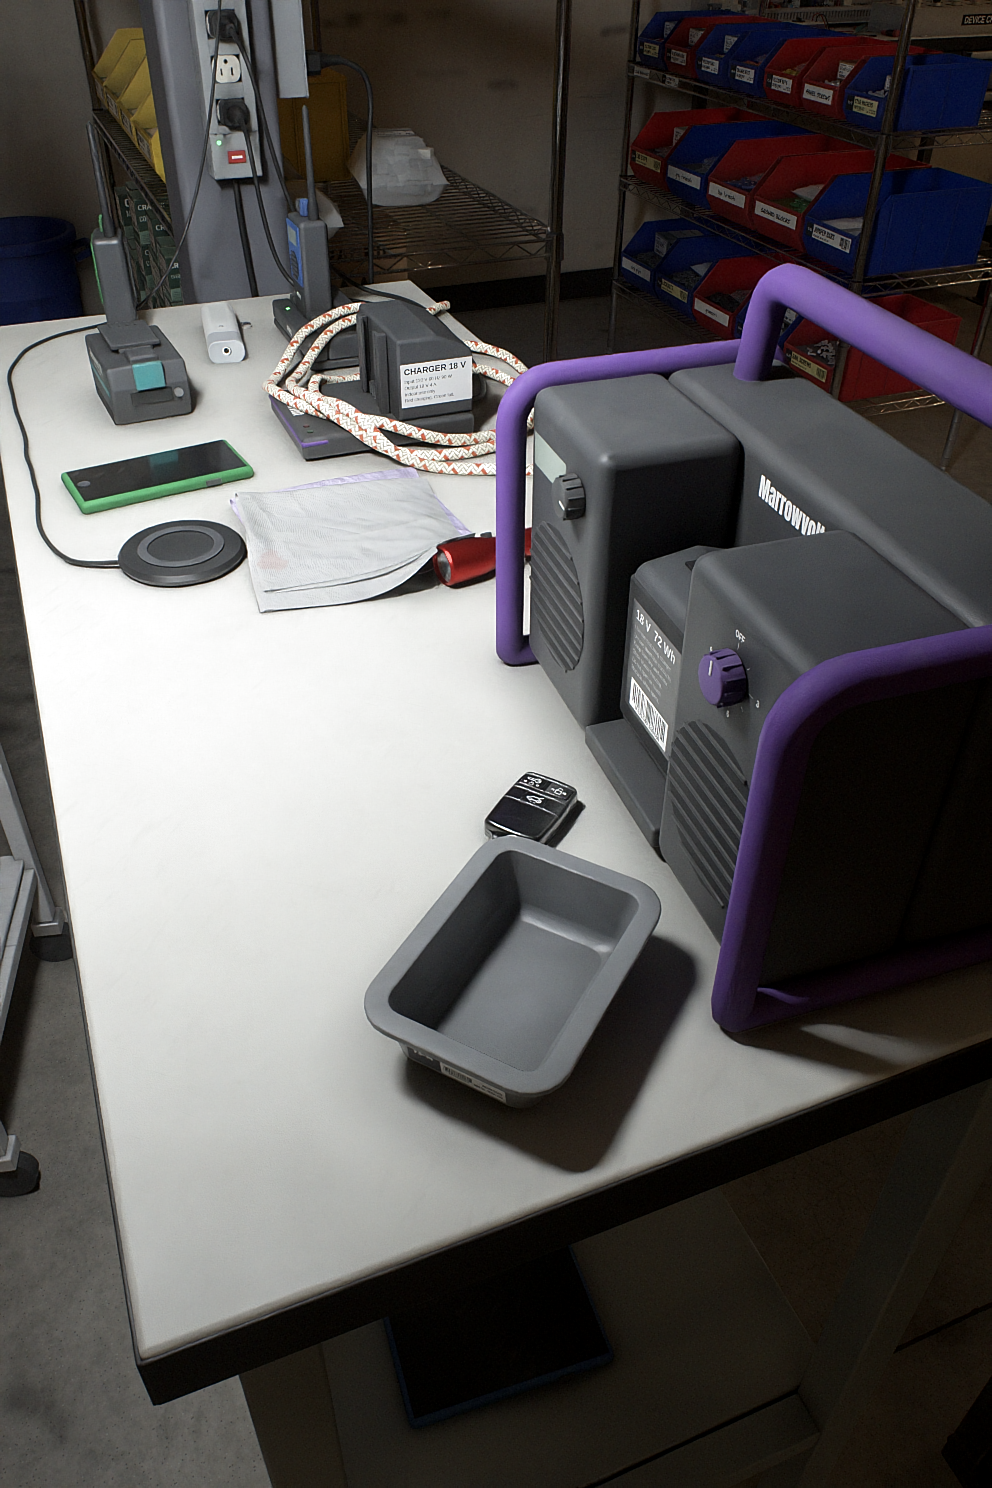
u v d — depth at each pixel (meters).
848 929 0.534
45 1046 1.613
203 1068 0.523
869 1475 1.188
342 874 0.623
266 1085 0.516
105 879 0.619
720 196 3.065
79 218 3.565
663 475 0.601
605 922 0.573
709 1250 1.093
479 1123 0.501
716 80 2.984
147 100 2.197
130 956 0.576
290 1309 0.439
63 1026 1.641
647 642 0.612
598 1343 1.009
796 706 0.421
